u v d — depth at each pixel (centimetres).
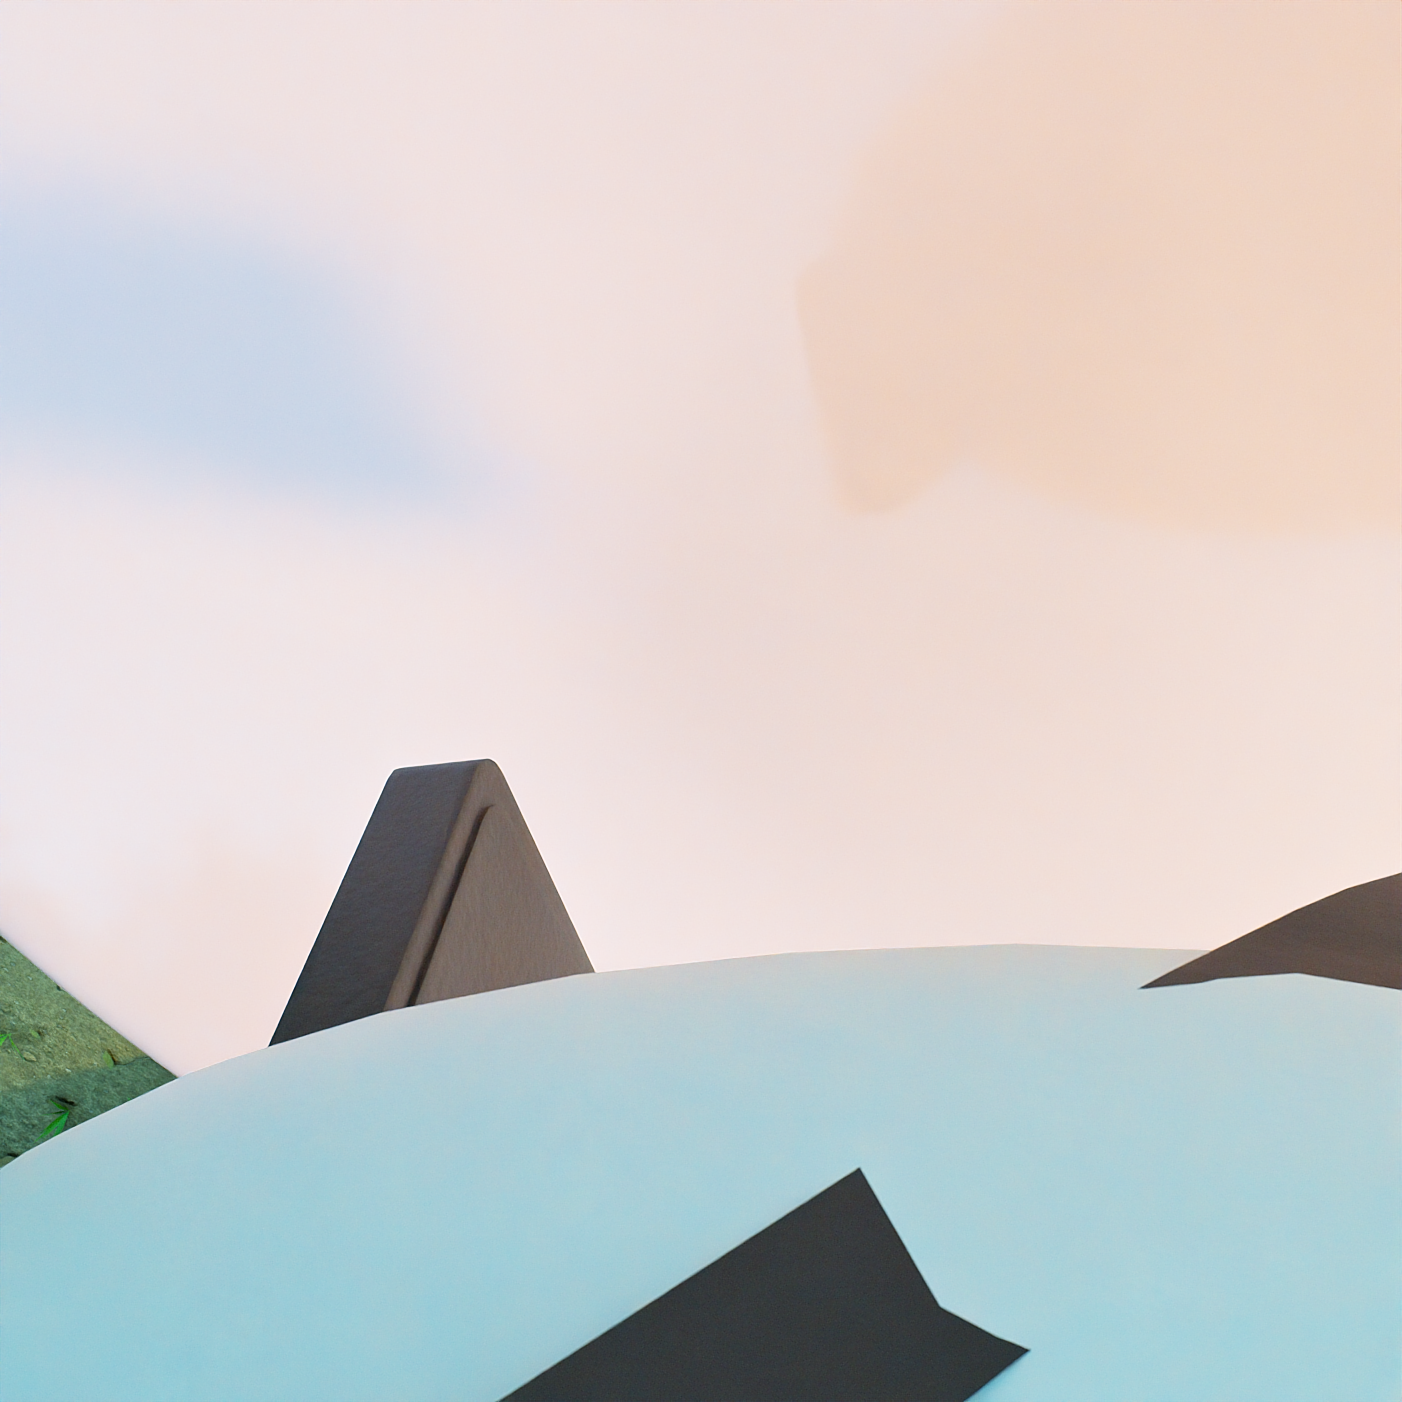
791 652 10.1
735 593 10.0
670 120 8.4
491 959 7.0
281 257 9.6
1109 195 7.9
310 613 11.2
